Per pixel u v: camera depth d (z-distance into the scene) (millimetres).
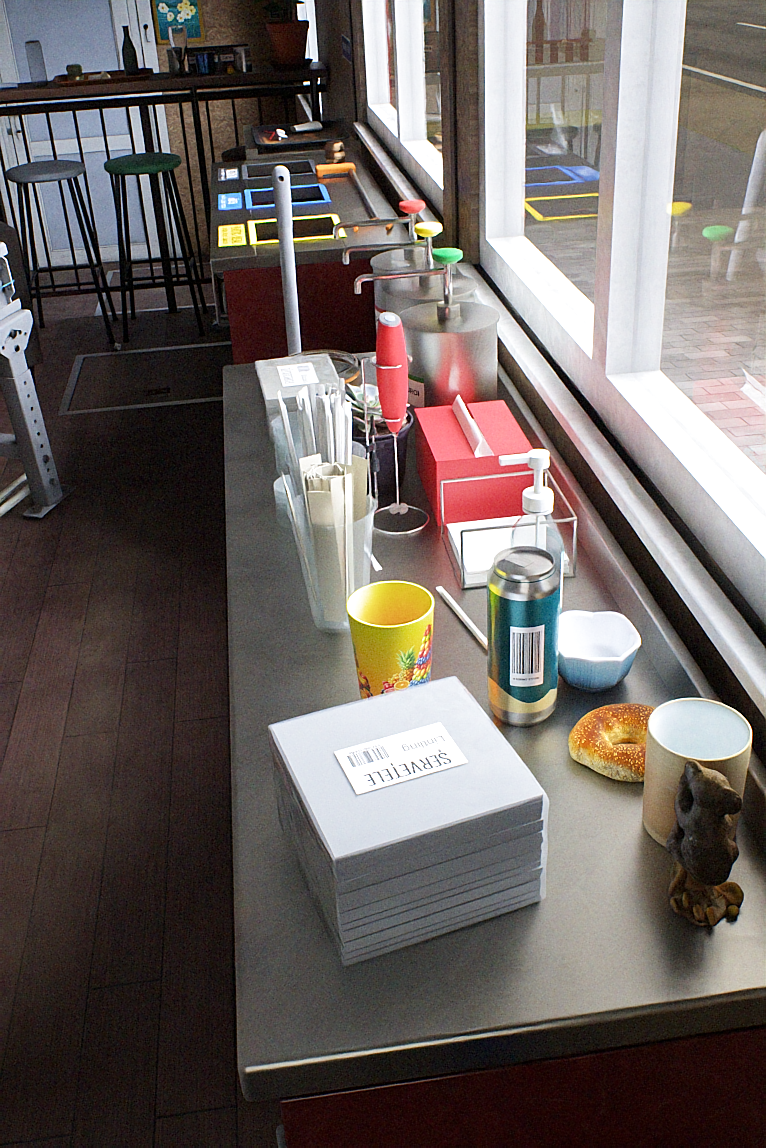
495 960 835
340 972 832
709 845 818
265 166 3490
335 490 1153
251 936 866
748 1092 854
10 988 1953
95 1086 1778
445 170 2283
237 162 3546
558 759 1028
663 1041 814
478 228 2087
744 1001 800
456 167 2154
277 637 1228
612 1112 844
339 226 1806
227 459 1646
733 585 1083
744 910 864
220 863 2191
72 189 4719
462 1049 785
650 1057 817
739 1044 823
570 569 1316
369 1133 818
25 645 2901
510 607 1000
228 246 2617
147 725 2583
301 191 3162
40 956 2012
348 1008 804
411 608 1076
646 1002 796
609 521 1418
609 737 1027
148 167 4671
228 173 3392
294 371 1745
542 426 1710
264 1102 1740
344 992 817
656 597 1269
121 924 2068
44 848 2251
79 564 3260
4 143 7345
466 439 1440
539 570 999
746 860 909
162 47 7189
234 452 1665
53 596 3110
